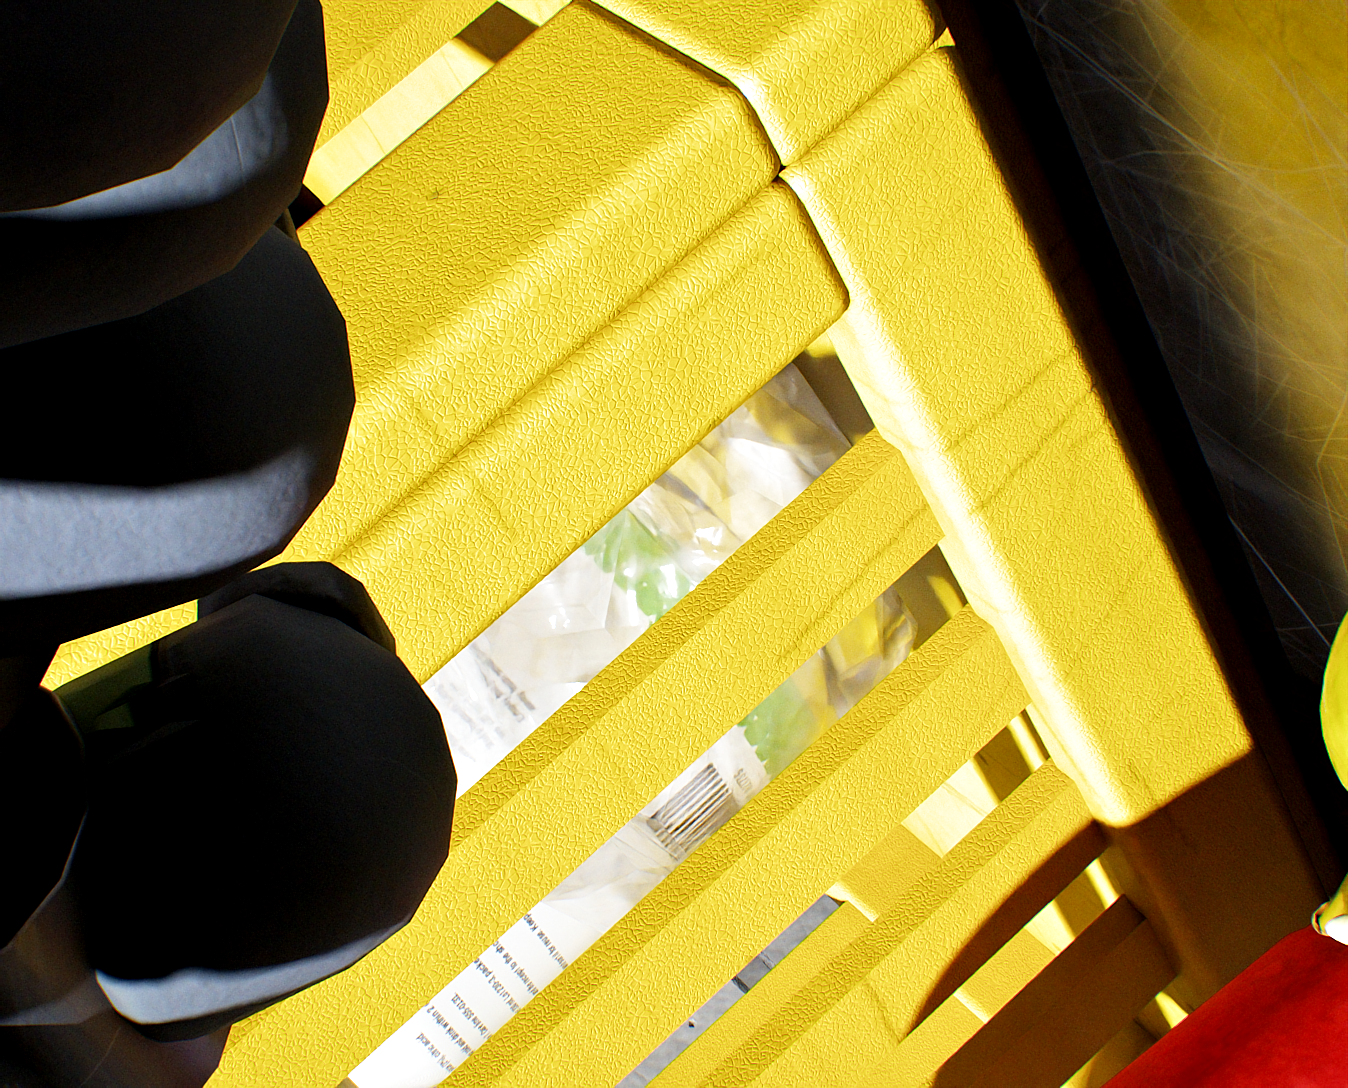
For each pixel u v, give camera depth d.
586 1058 0.305
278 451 0.095
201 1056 0.113
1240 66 0.244
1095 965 0.350
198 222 0.078
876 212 0.265
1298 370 0.280
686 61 0.257
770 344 0.265
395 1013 0.286
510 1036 0.301
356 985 0.281
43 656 0.102
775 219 0.259
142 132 0.059
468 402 0.249
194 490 0.094
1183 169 0.269
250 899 0.105
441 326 0.246
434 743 0.109
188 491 0.094
